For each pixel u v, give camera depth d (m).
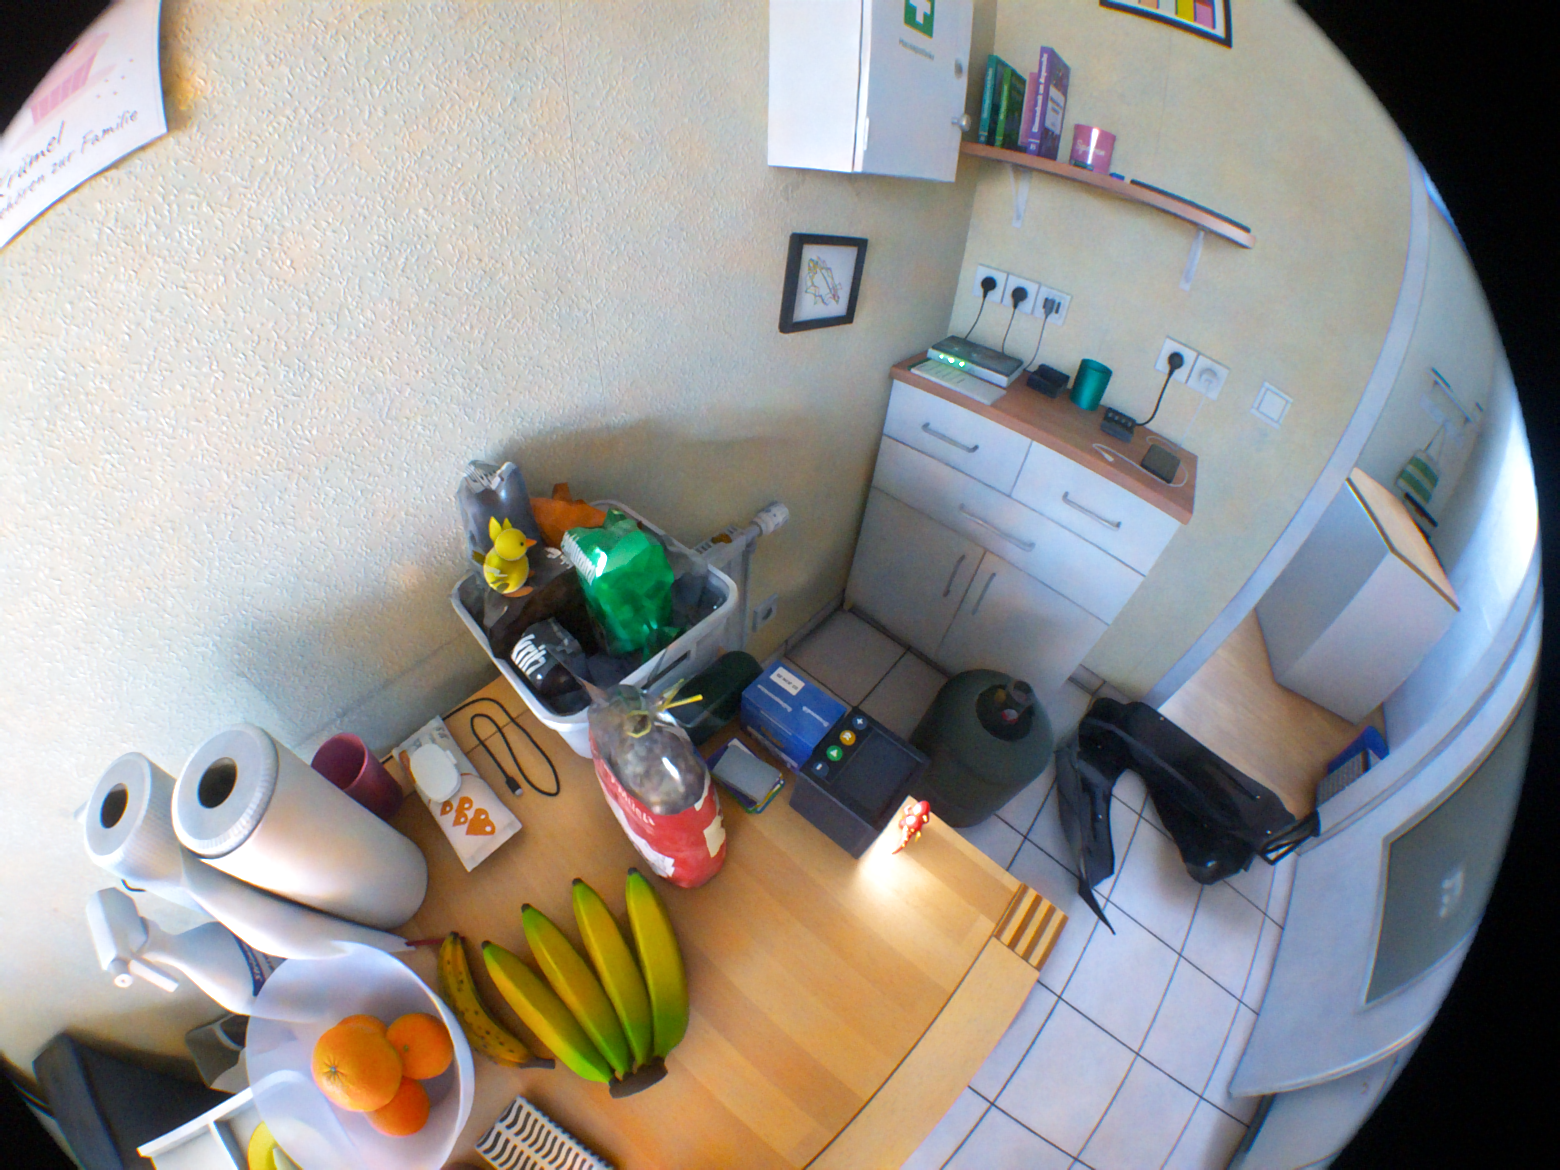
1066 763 1.183
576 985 0.374
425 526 0.532
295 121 0.224
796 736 0.500
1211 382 0.744
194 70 0.133
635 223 0.499
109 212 0.154
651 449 0.725
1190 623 1.074
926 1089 0.324
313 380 0.364
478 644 0.683
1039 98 0.598
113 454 0.251
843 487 1.259
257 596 0.416
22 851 0.231
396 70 0.249
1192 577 1.021
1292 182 0.384
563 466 0.630
